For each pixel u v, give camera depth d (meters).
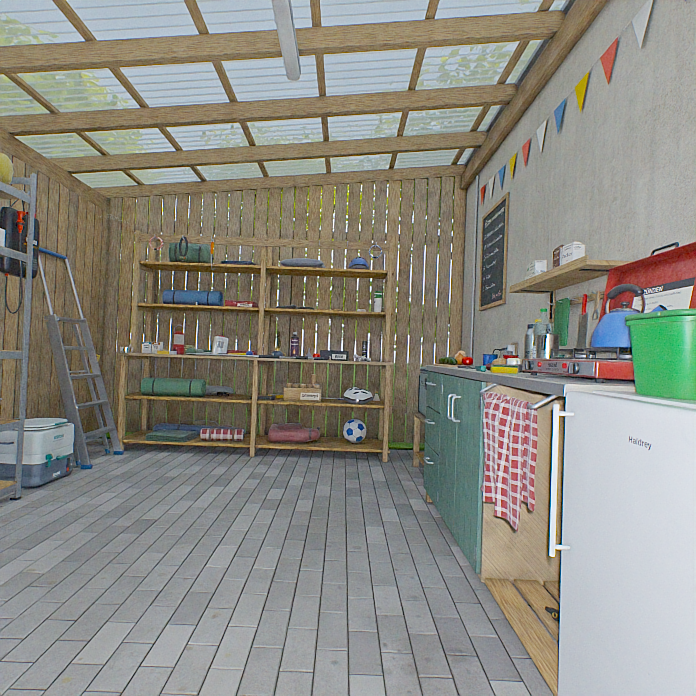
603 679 0.875
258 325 4.419
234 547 2.086
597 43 2.154
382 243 4.035
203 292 4.188
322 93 3.114
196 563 1.919
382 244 4.035
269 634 1.459
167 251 4.432
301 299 4.421
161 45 2.480
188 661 1.320
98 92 3.004
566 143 2.420
